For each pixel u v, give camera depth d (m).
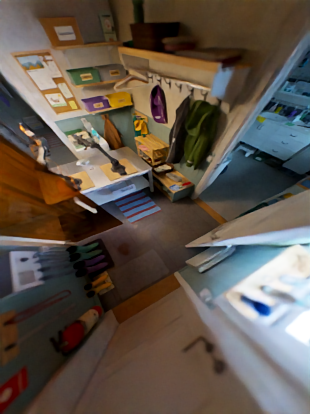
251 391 0.265
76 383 0.713
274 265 0.652
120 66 1.435
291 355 0.289
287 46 0.563
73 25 1.093
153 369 0.625
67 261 1.449
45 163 1.084
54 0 1.056
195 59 0.663
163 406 0.459
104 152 1.414
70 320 1.022
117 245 1.821
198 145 1.221
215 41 0.751
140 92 1.596
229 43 0.709
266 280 0.616
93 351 0.919
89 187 1.469
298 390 0.244
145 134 1.875
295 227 0.352
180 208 2.143
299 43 0.542
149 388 0.546
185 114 1.143
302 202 0.598
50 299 0.993
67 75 1.447
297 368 0.264
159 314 1.122
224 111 0.930
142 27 0.813
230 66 0.644
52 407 0.580
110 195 2.058
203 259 1.232
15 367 0.624
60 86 1.489
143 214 2.087
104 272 1.626
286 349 0.304
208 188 2.374
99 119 1.991
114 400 0.571
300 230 0.327
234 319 0.462
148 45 0.865
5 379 0.577
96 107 1.671
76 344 0.829
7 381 0.571
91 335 0.998
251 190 2.320
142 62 1.197
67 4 1.095
